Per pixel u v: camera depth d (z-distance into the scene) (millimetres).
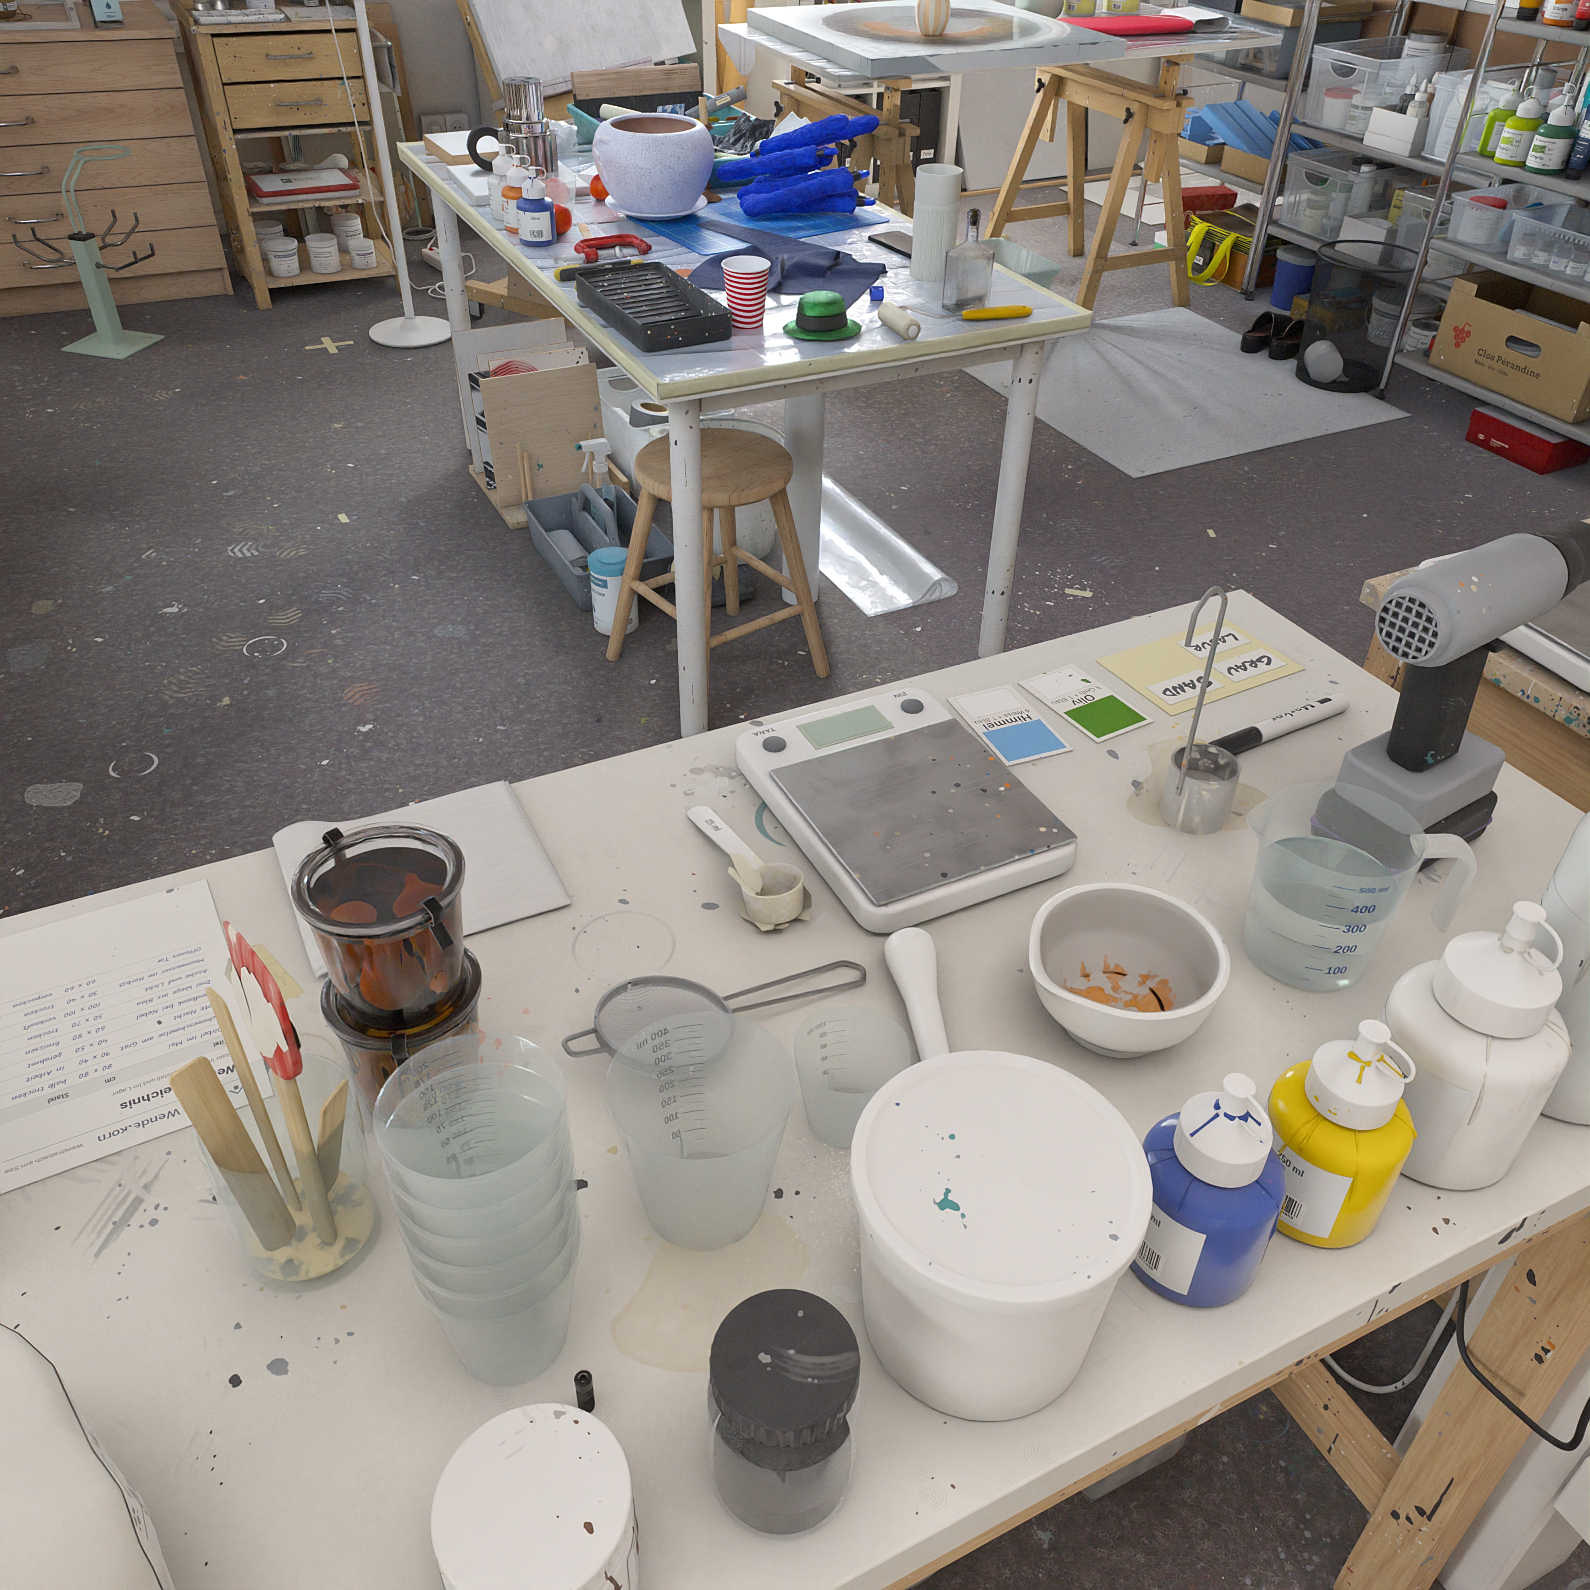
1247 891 947
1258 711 1124
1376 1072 676
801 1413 552
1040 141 5851
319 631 2856
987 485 3494
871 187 5584
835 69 3657
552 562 3054
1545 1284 1059
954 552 3202
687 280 2313
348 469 3475
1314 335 4160
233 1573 588
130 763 2482
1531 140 3454
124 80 4026
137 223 4055
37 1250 707
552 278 2443
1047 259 5011
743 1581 588
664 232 2671
